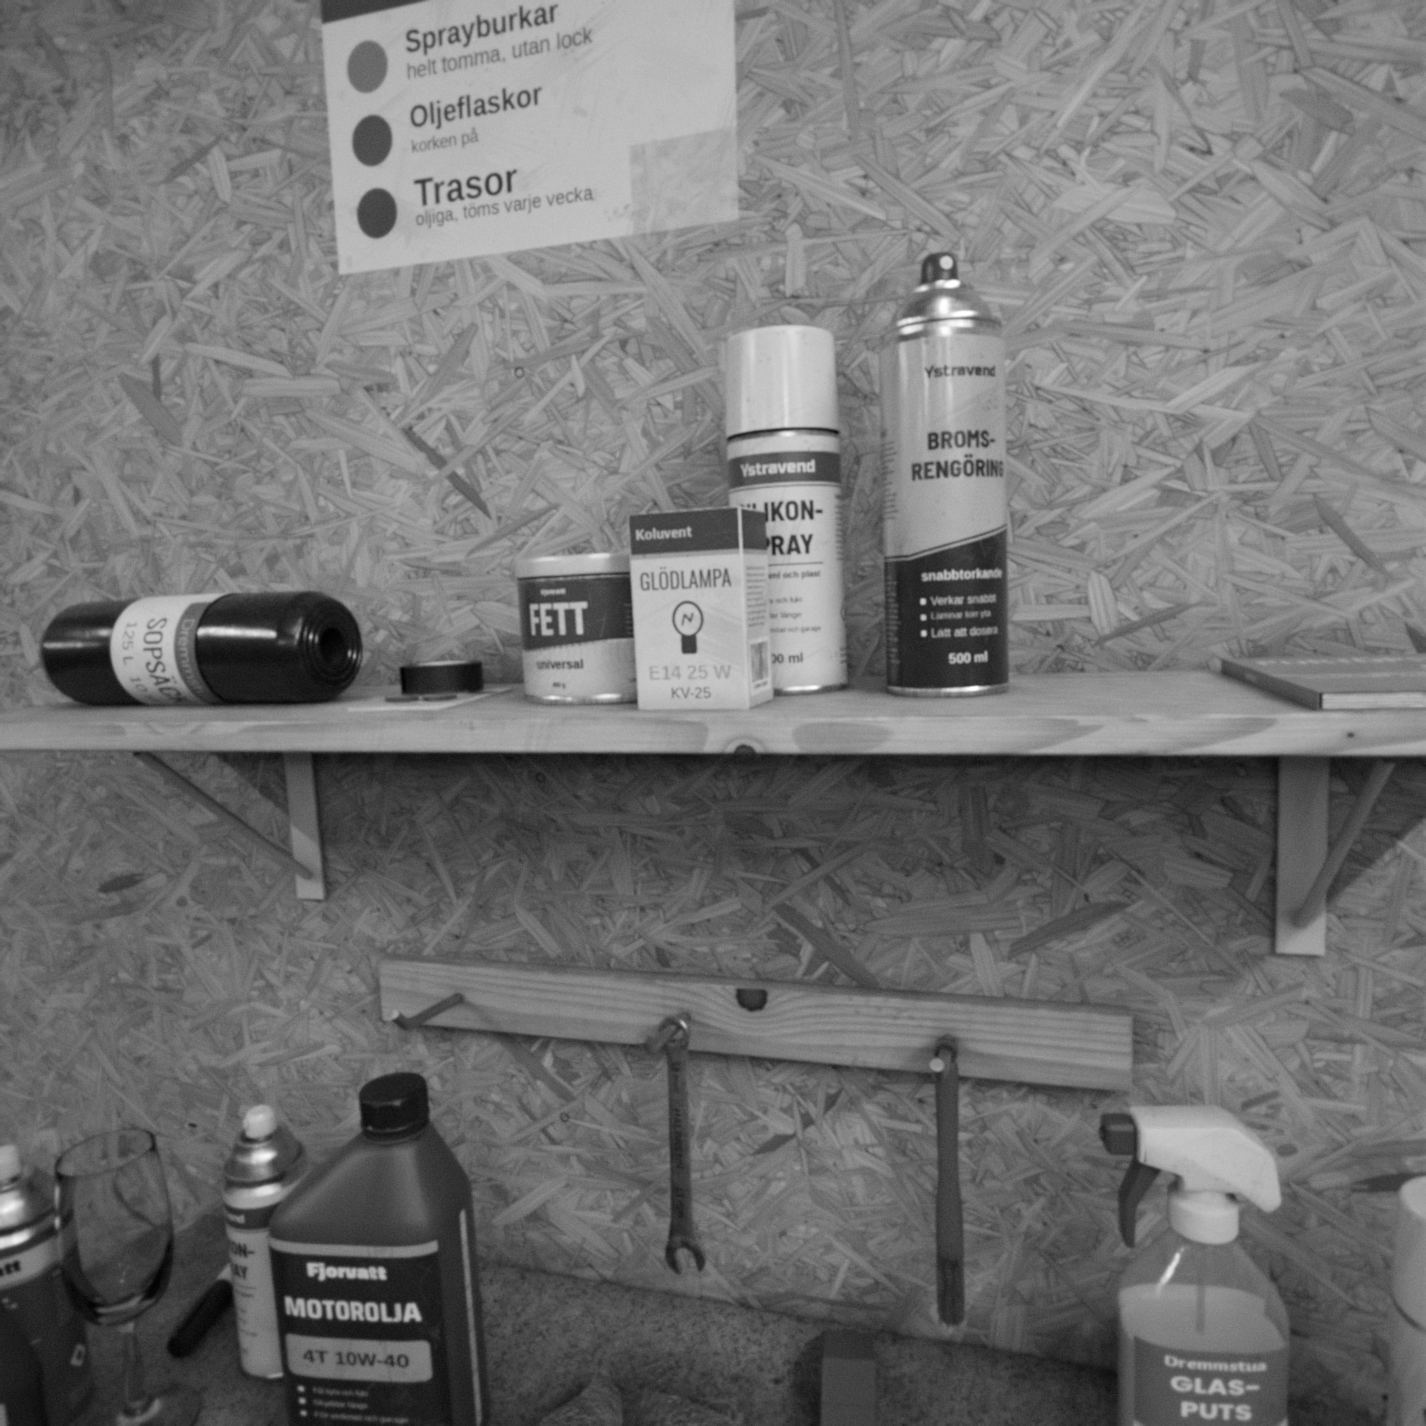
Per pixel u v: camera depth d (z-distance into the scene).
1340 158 0.549
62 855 0.892
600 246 0.677
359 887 0.802
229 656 0.631
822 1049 0.684
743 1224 0.740
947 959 0.670
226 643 0.631
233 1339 0.735
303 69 0.725
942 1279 0.651
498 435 0.717
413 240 0.716
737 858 0.705
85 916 0.893
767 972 0.709
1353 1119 0.610
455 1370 0.598
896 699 0.523
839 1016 0.677
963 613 0.513
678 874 0.720
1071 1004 0.643
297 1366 0.598
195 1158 0.892
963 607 0.512
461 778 0.762
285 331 0.757
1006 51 0.590
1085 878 0.637
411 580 0.753
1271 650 0.590
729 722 0.483
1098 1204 0.662
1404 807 0.580
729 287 0.656
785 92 0.630
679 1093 0.693
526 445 0.712
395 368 0.734
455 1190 0.608
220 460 0.789
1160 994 0.633
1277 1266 0.633
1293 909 0.600
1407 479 0.559
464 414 0.723
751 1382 0.673
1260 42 0.553
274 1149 0.689
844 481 0.650
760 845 0.699
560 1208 0.785
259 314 0.762
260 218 0.751
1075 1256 0.671
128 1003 0.891
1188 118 0.568
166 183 0.771
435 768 0.768
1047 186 0.593
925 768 0.658
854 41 0.614
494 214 0.696
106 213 0.791
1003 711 0.458
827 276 0.637
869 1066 0.676
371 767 0.784
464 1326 0.609
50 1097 0.935
